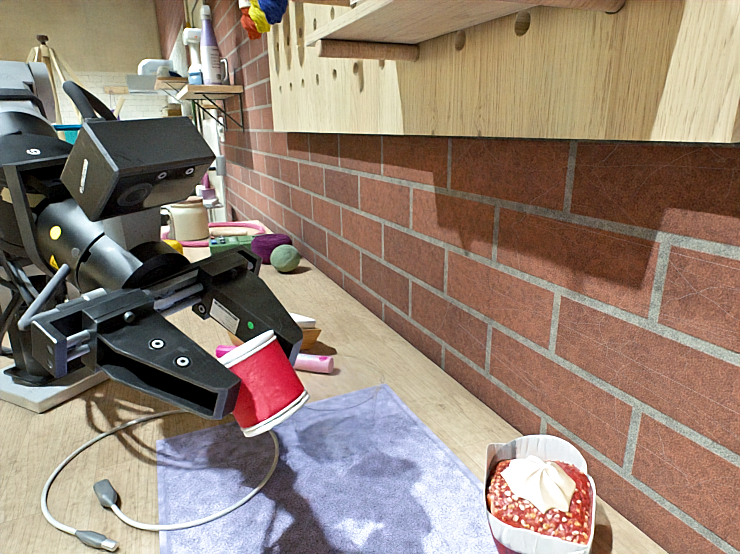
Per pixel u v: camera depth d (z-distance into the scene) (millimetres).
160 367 250
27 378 679
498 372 609
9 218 327
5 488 502
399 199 792
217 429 588
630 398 434
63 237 302
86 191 258
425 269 744
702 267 361
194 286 317
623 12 351
